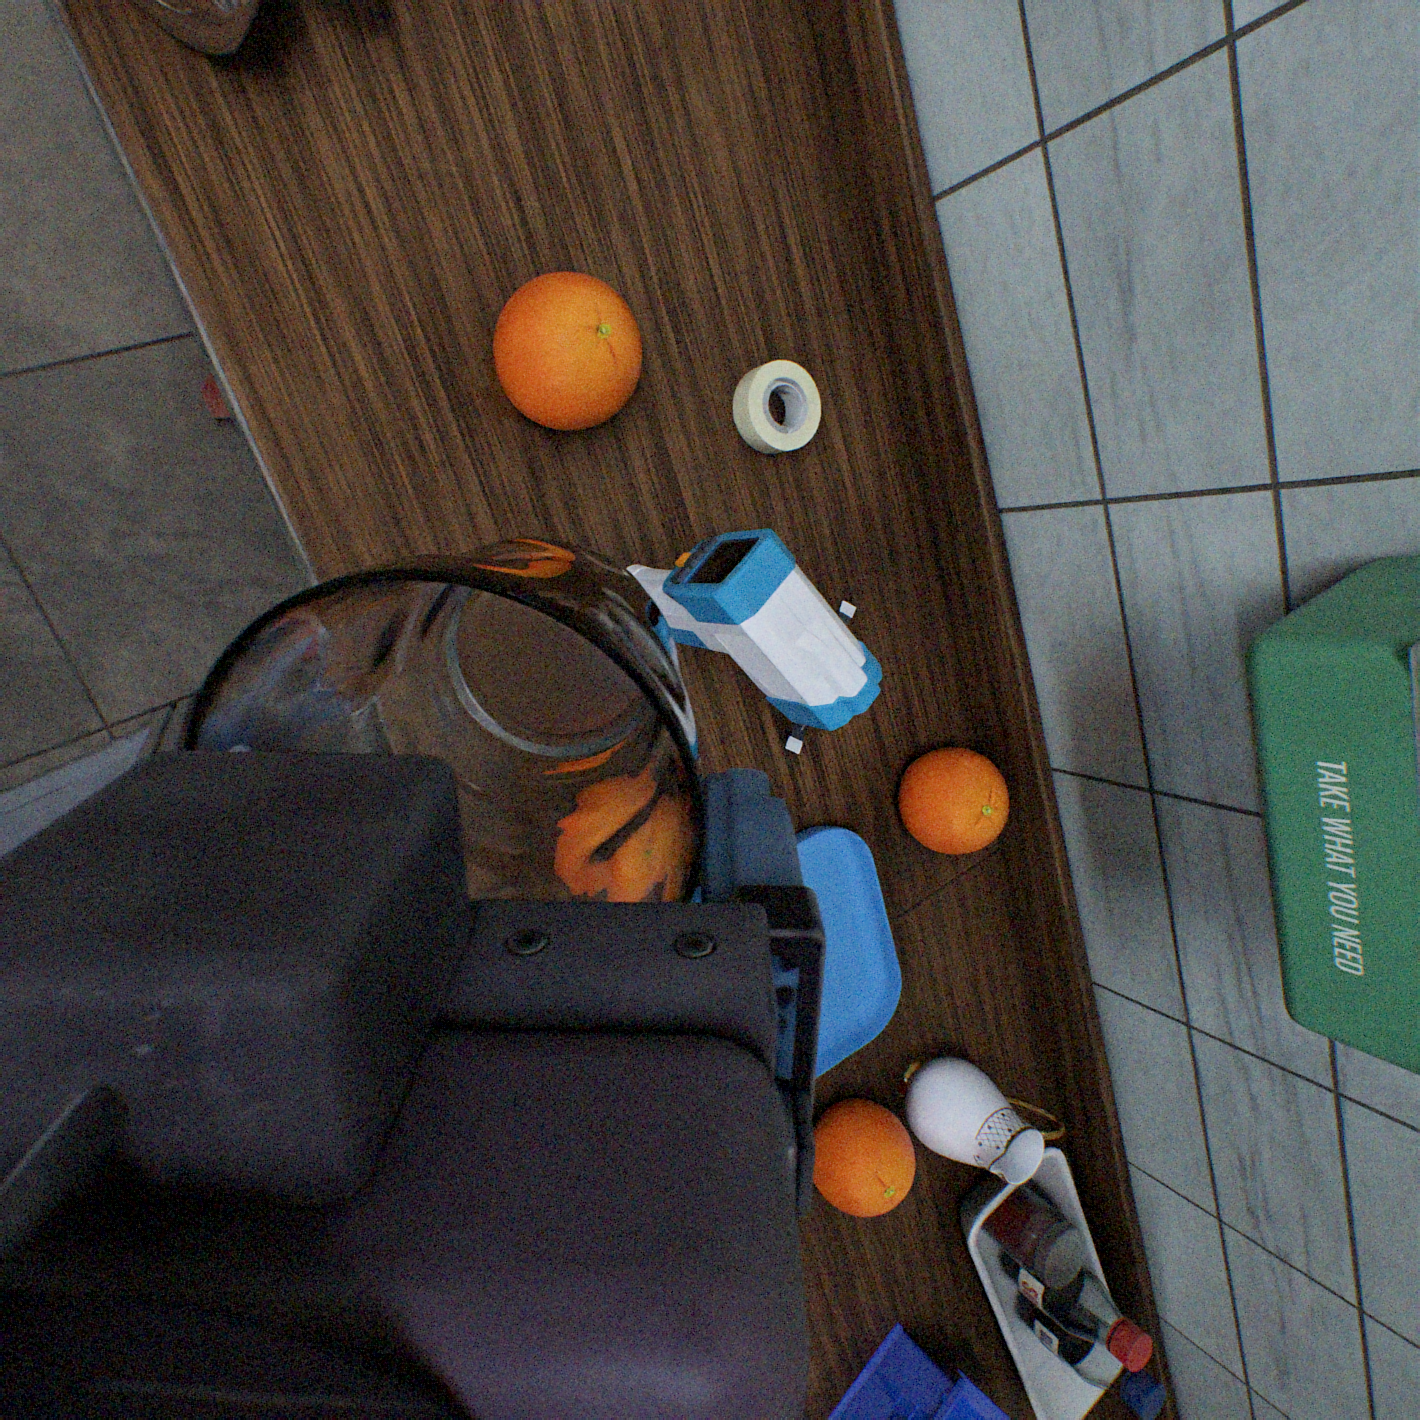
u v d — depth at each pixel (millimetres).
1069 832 674
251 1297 57
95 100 389
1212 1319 773
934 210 540
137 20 392
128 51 392
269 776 81
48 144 963
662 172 516
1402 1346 605
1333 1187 597
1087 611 575
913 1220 741
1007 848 720
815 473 595
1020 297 521
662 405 536
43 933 58
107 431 1021
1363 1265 604
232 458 1085
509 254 481
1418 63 338
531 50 472
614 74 495
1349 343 392
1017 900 737
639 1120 70
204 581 1089
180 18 381
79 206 982
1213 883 578
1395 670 324
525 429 498
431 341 468
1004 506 597
